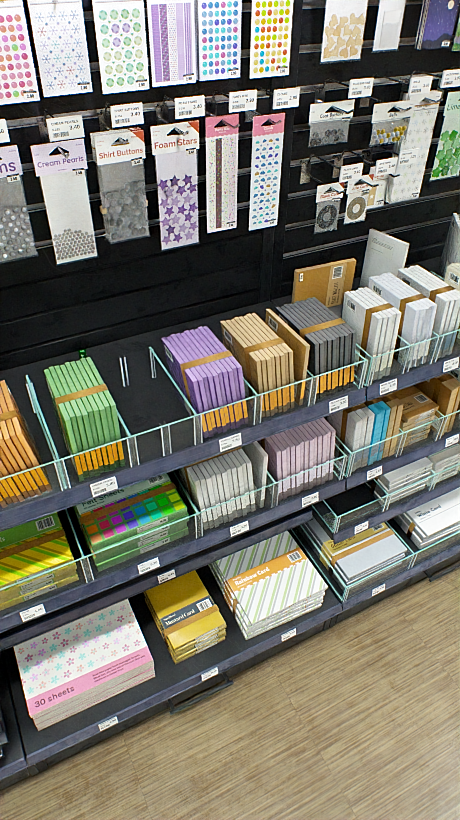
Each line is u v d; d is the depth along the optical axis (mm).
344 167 1133
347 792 1426
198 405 1024
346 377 1169
